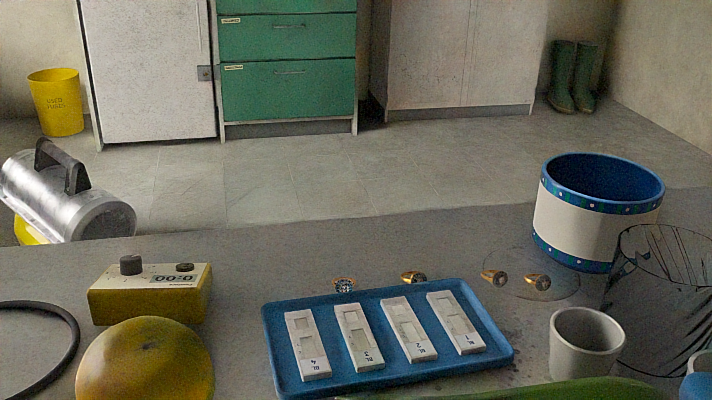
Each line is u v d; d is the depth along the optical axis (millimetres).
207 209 2468
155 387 328
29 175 1927
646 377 422
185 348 349
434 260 549
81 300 482
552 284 520
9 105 3297
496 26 3277
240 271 525
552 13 3758
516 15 3272
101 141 2968
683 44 3265
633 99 3722
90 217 1791
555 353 403
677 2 3278
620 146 3201
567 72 3679
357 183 2716
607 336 415
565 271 539
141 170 2773
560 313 418
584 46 3610
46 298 482
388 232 590
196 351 353
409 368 420
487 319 465
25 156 1981
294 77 2974
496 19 3258
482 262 548
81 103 3148
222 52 2841
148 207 2468
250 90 2955
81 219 1776
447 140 3197
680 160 3061
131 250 548
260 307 482
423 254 557
